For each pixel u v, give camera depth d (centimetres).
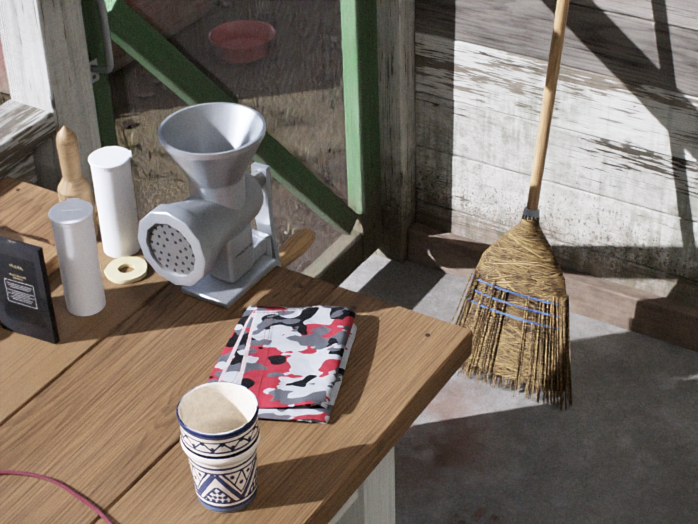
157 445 145.8
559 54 258.0
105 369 156.8
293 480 140.9
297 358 154.8
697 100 267.3
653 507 255.2
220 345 159.9
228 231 160.8
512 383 283.3
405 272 321.0
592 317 303.8
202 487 135.7
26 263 155.3
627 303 296.7
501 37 284.2
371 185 310.0
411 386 152.9
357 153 299.2
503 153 299.0
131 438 146.9
